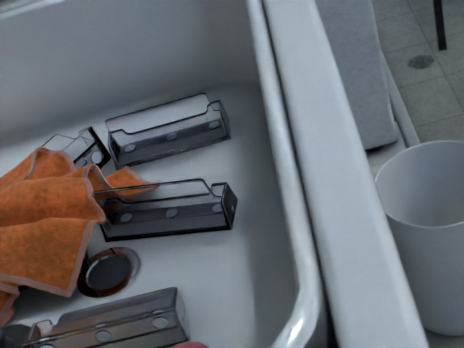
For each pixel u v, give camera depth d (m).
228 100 0.748
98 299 0.598
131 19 0.730
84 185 0.629
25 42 0.736
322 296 0.387
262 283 0.566
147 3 0.722
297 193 0.439
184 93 0.777
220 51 0.755
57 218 0.598
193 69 0.766
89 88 0.771
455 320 1.277
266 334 0.531
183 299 0.575
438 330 1.310
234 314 0.551
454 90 1.784
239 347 0.529
